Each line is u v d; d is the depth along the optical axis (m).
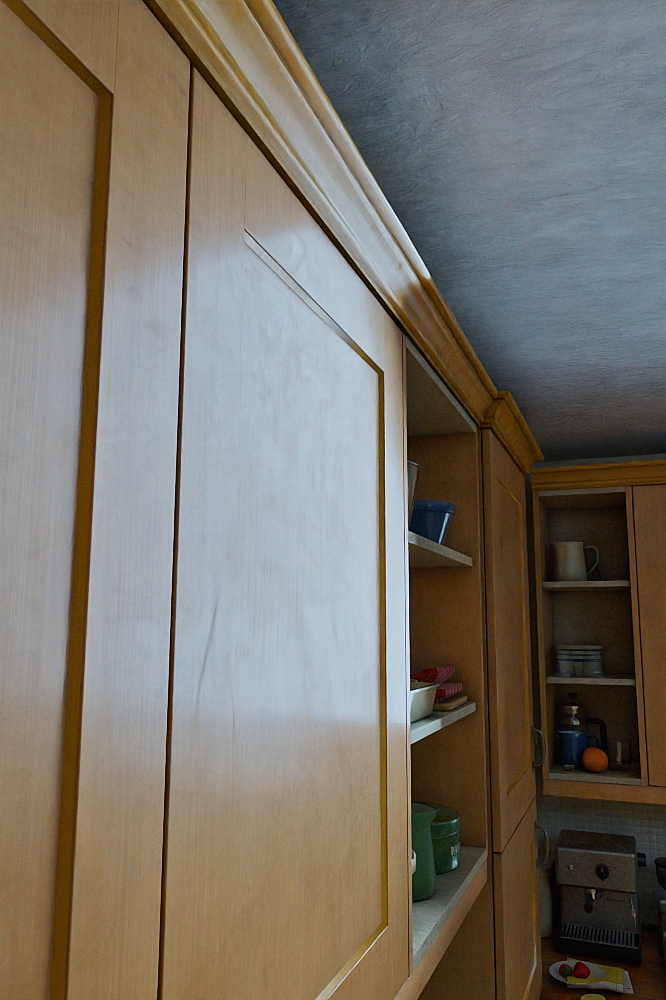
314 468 0.823
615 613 2.673
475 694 1.613
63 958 0.428
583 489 2.463
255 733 0.665
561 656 2.580
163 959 0.512
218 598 0.604
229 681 0.613
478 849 1.552
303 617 0.775
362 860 0.899
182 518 0.561
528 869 1.979
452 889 1.314
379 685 0.992
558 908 2.616
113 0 0.514
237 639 0.644
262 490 0.703
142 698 0.504
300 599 0.770
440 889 1.314
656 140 0.971
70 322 0.468
